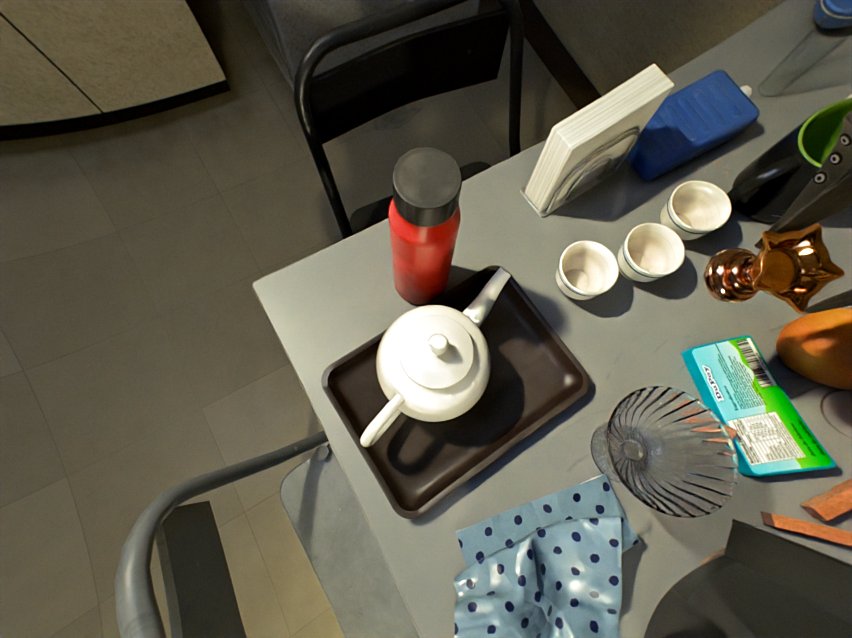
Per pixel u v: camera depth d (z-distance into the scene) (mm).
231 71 1581
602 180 644
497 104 1602
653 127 633
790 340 539
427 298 552
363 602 727
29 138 1455
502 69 1647
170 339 1298
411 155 384
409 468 514
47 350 1276
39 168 1431
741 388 546
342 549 747
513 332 569
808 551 433
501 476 519
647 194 643
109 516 1164
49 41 1234
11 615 1117
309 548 746
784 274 387
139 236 1387
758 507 526
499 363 556
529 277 597
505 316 575
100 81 1319
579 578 474
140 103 1396
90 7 1209
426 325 447
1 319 1296
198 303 1333
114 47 1273
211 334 1308
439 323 449
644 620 487
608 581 467
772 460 524
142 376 1264
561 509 508
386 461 514
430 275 486
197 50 1346
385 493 489
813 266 383
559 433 537
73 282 1335
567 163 530
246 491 1188
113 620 1109
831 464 526
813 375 535
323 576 735
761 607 419
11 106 1315
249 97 1556
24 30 1213
